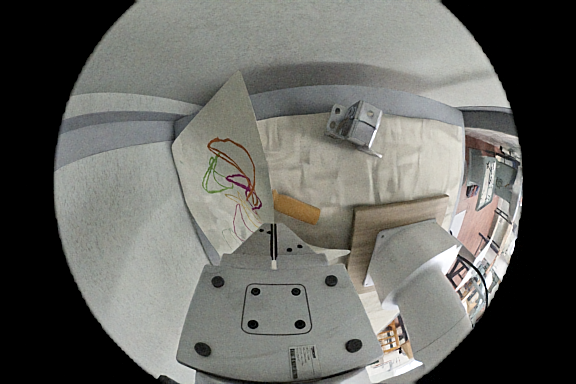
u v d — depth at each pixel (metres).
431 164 0.152
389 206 0.166
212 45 0.095
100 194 0.066
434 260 0.098
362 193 0.178
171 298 0.140
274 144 0.174
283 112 0.165
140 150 0.137
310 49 0.134
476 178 0.624
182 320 0.135
